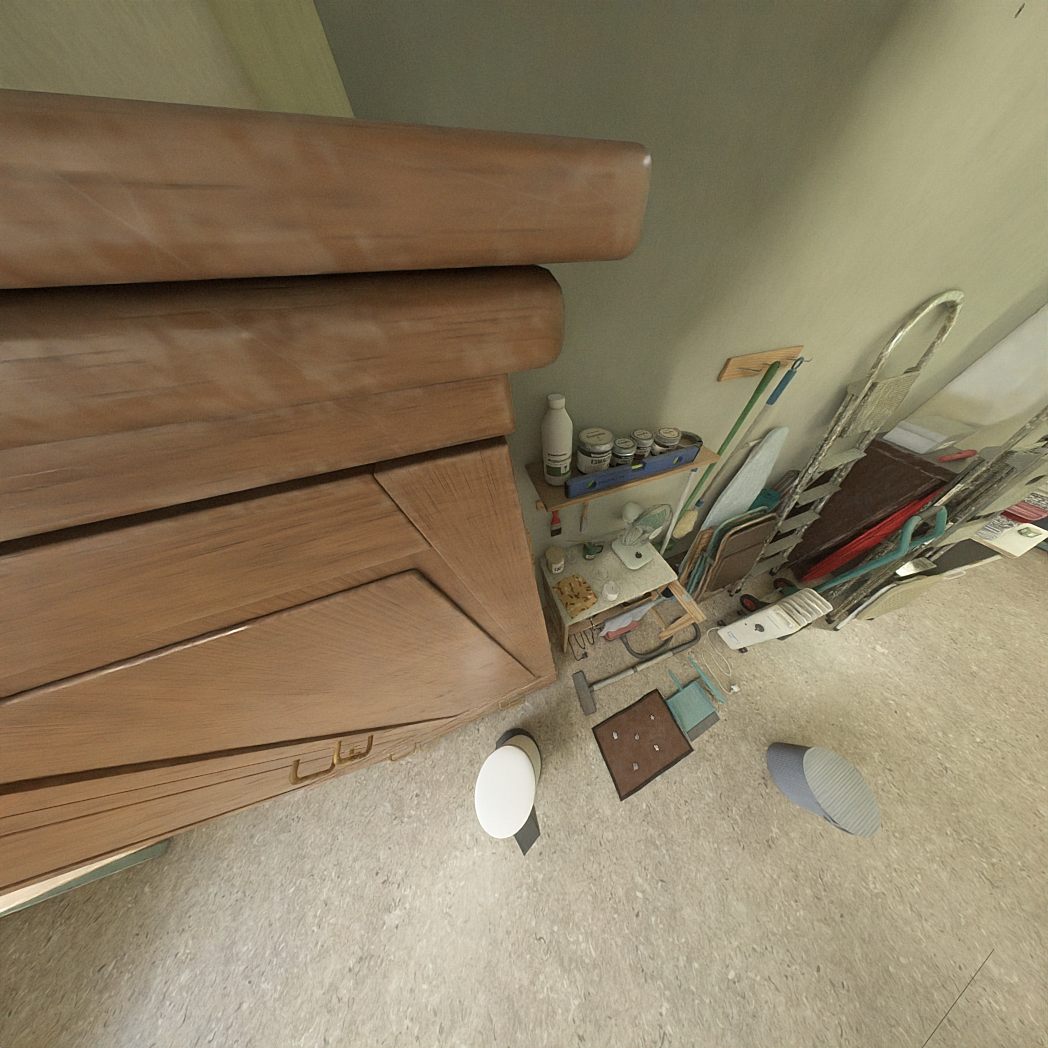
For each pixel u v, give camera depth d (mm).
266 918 998
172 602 106
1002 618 1705
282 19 120
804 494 1385
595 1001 867
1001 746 1274
